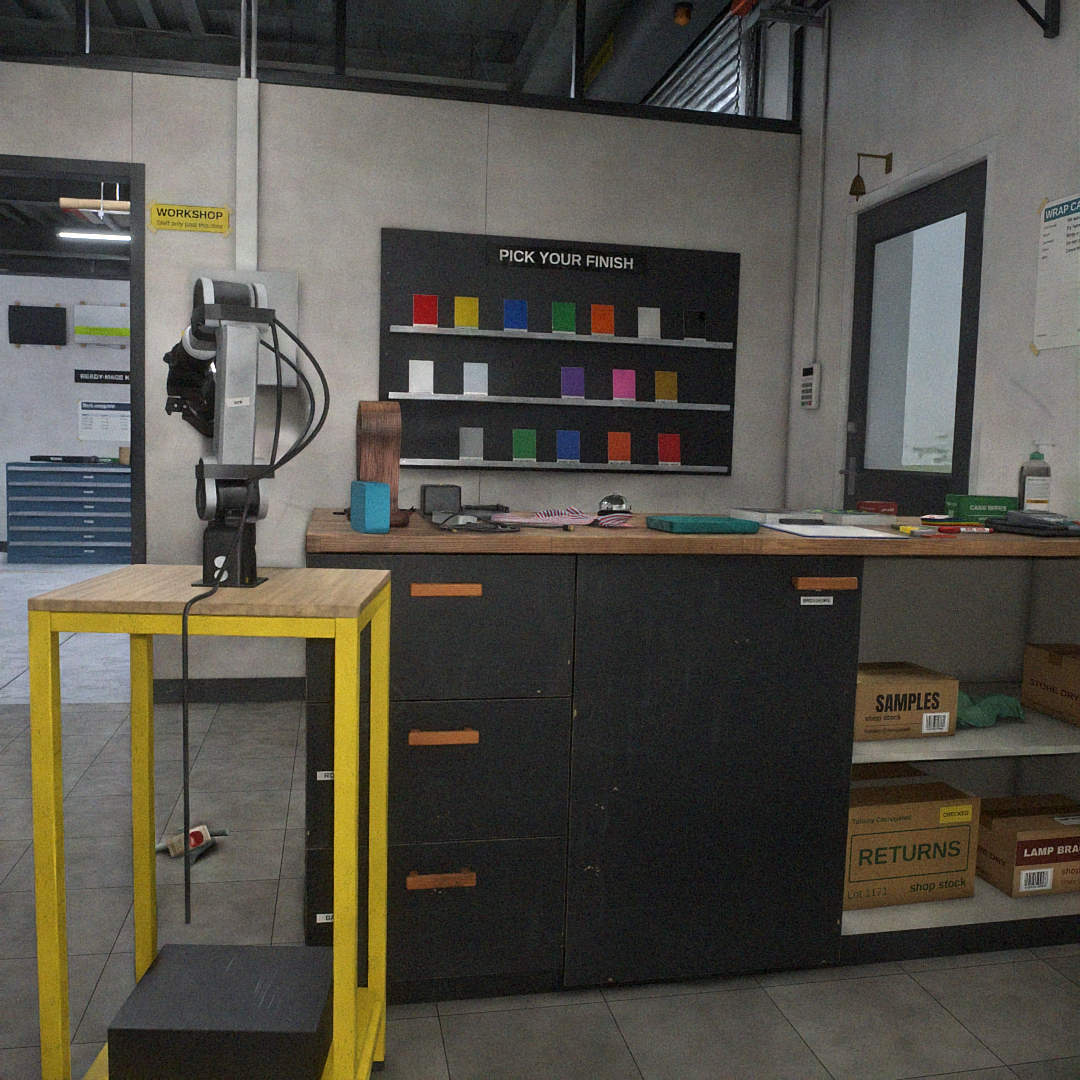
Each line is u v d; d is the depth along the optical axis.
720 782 2.002
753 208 4.398
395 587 1.836
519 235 4.204
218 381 1.415
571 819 1.946
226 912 2.289
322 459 4.127
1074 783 2.641
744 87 4.855
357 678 1.307
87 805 2.923
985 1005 1.976
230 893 2.386
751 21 4.277
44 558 8.355
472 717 1.888
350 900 1.326
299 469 4.112
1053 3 2.792
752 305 4.438
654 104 6.322
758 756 2.014
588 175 4.239
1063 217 2.791
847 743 2.052
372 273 4.098
